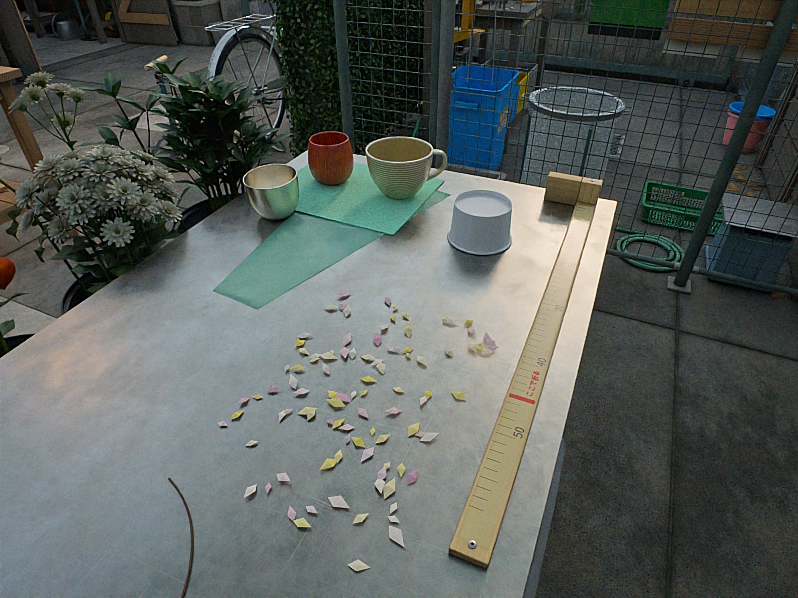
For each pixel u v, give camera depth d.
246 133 0.949
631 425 1.521
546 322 0.593
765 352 1.766
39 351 0.570
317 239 0.757
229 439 0.477
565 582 1.169
